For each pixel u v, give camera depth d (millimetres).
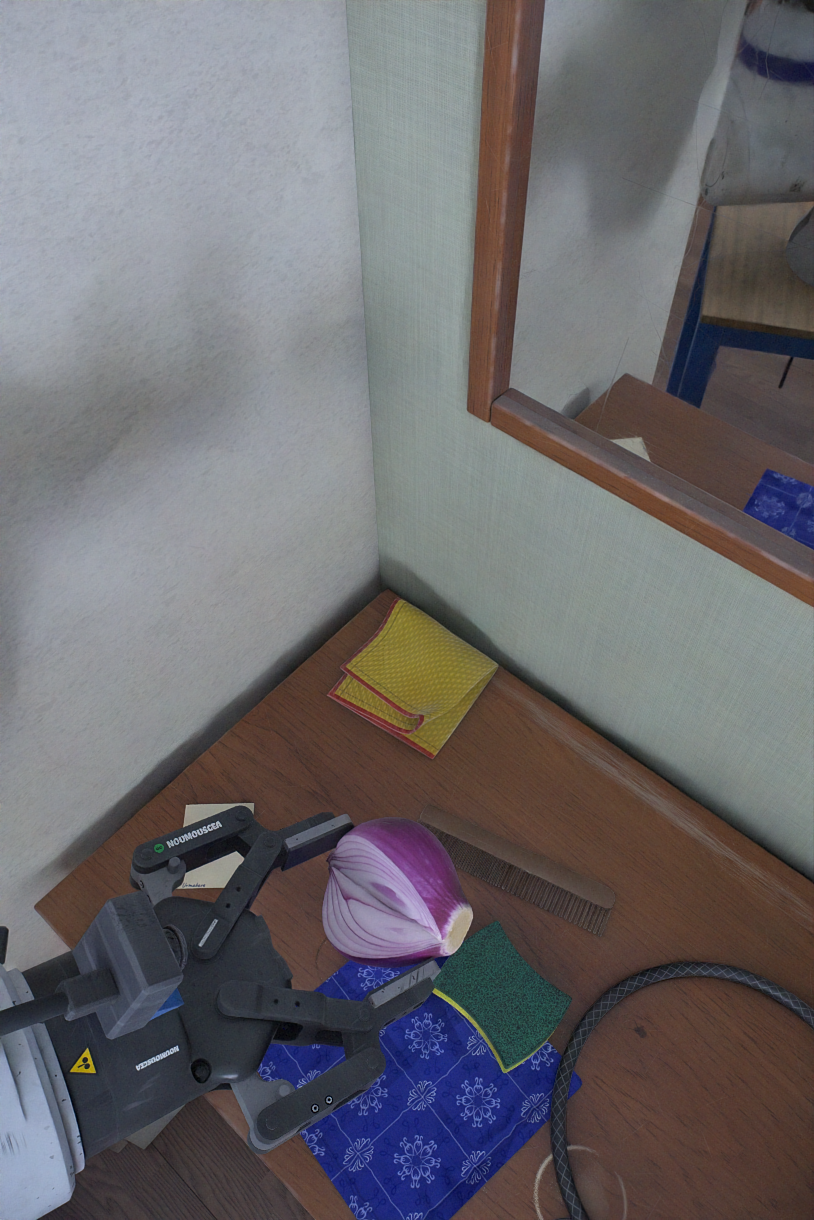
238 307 624
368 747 859
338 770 846
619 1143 668
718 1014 718
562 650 847
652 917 763
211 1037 385
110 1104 348
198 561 739
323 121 594
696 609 687
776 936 752
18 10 420
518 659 911
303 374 715
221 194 563
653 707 805
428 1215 643
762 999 724
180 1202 1382
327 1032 417
